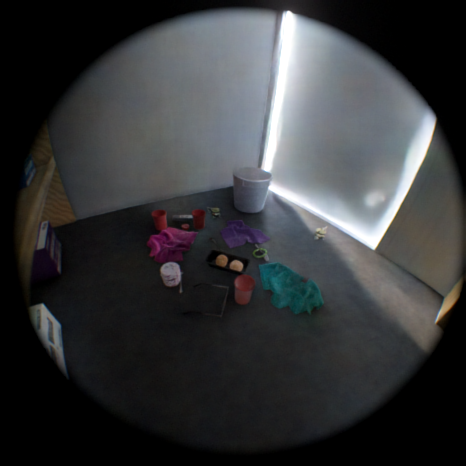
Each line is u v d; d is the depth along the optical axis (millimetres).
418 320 776
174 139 1273
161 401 501
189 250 1035
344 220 1366
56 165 944
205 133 1375
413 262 1006
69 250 941
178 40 952
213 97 1264
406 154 940
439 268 894
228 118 1412
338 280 952
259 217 1371
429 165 820
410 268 1027
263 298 834
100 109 940
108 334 639
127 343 625
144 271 892
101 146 1042
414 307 835
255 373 594
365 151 1113
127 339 636
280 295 830
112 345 611
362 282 952
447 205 798
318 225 1354
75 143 952
